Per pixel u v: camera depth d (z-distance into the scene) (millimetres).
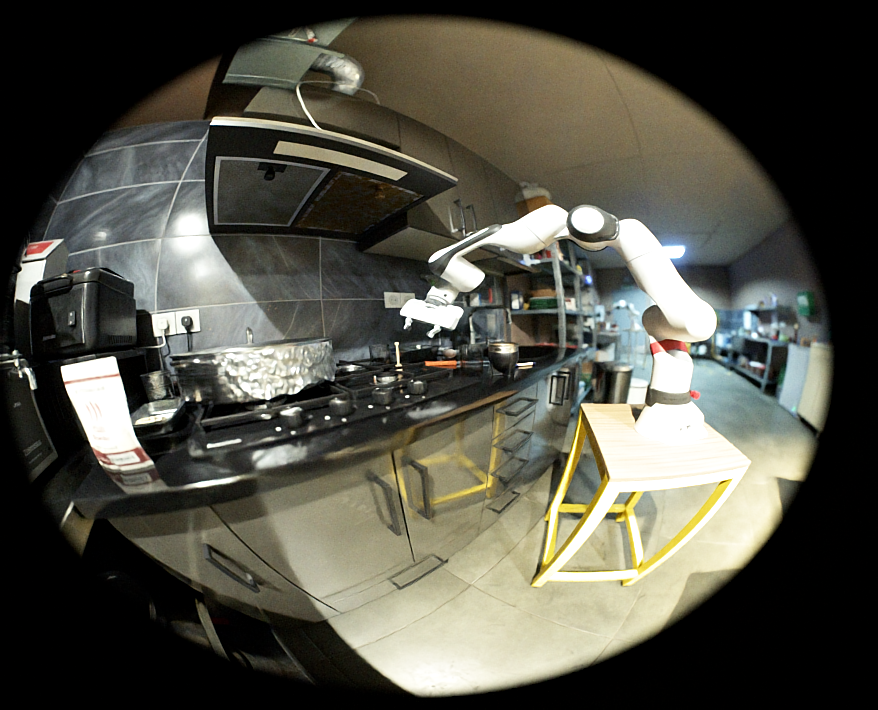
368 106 460
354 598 316
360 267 937
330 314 879
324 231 755
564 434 1167
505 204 1082
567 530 655
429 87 539
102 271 180
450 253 598
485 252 1004
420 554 458
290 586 221
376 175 429
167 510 120
